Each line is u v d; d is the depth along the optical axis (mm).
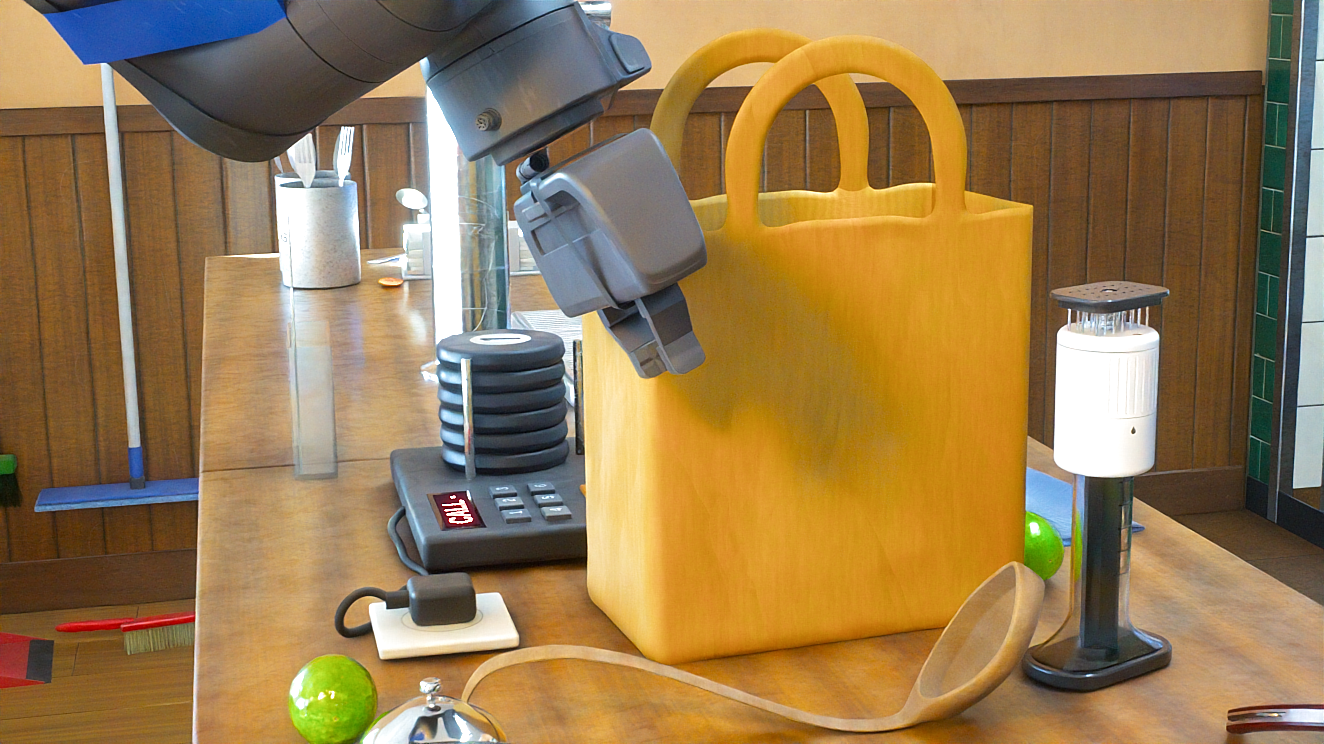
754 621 1141
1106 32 4295
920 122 4235
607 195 904
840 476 1141
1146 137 4363
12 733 3369
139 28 884
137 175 3885
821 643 1160
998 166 4296
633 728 1037
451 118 977
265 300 2369
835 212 1257
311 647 1167
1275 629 1172
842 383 1130
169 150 3890
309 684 997
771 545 1135
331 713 989
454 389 1443
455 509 1346
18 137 3820
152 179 3894
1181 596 1235
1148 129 4360
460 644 1142
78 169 3858
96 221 3885
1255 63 4390
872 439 1144
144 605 4031
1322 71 4273
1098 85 4291
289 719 1056
